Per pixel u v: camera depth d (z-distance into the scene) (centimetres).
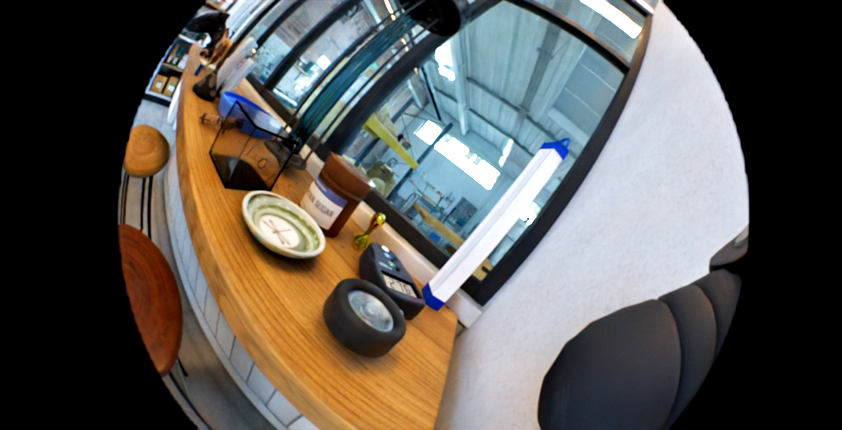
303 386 9.3
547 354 14.3
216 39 23.7
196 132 16.5
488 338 26.6
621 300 11.1
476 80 443.3
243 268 12.6
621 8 90.6
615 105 35.5
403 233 42.9
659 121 16.9
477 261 31.8
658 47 21.6
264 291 12.8
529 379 13.5
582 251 21.5
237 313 10.3
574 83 272.7
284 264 17.1
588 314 13.5
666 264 8.6
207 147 17.5
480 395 16.7
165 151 30.1
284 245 17.9
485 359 22.4
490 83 411.8
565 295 18.7
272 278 14.6
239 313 10.2
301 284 16.9
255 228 14.1
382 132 226.3
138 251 11.7
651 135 18.2
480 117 596.0
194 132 16.1
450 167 765.4
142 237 14.1
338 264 24.4
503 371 17.4
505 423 10.9
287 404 45.4
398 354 18.2
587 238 22.3
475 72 414.9
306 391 9.2
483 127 665.9
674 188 10.7
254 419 42.8
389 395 12.9
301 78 325.6
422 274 38.3
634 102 29.7
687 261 6.7
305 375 9.9
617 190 21.6
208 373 41.6
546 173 30.3
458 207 754.6
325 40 297.9
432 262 41.8
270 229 17.8
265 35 59.6
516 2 42.2
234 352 50.2
